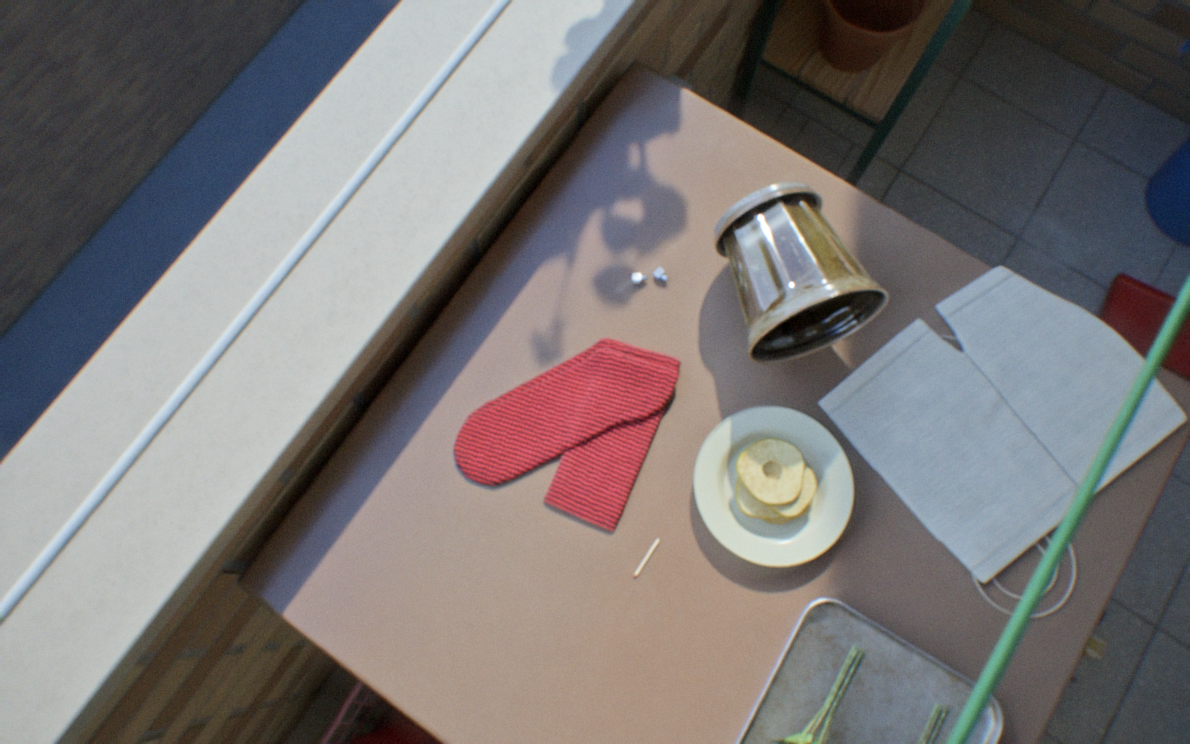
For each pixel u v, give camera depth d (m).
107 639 0.821
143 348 0.900
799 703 0.912
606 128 1.103
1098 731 1.717
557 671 0.924
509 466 0.977
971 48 2.150
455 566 0.954
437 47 0.998
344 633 0.936
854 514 0.967
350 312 0.910
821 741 0.862
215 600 0.985
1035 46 2.151
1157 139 2.078
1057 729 1.718
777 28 1.819
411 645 0.932
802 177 1.083
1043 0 2.043
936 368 1.006
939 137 2.083
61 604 0.830
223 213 0.942
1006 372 1.006
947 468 0.977
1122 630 1.769
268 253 0.929
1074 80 2.124
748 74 1.844
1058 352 1.013
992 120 2.094
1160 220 1.990
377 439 0.994
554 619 0.938
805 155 2.071
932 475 0.974
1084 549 0.955
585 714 0.912
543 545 0.960
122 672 0.835
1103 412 0.993
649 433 0.986
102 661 0.815
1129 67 2.058
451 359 1.020
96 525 0.850
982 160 2.065
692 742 0.904
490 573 0.952
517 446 0.983
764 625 0.935
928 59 1.515
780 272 0.907
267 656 1.287
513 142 0.964
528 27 1.005
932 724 0.878
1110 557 0.953
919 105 2.107
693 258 1.053
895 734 0.903
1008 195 2.039
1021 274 1.985
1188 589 1.791
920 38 1.811
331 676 1.754
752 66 1.815
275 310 0.911
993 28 2.166
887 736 0.902
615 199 1.076
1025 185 2.046
